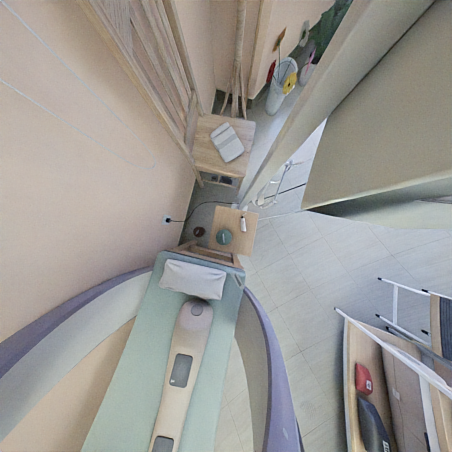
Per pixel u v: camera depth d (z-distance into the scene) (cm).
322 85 15.6
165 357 54.1
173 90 61.3
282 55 111.5
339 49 13.7
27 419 45.9
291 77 92.2
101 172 38.0
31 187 28.8
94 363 60.1
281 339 113.7
